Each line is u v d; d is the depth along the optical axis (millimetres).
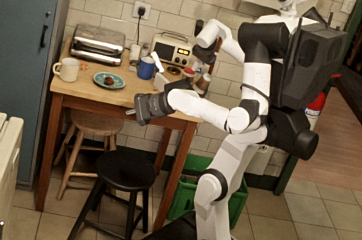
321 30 1780
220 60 2912
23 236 2476
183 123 2439
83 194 2870
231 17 2786
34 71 2397
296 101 1815
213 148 3212
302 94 1788
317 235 3125
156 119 2421
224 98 3037
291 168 3269
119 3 2715
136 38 2820
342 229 3248
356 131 4597
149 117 1924
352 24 2791
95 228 2667
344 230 3244
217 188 2137
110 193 2943
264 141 1970
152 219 2851
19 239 2452
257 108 1664
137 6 2717
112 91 2373
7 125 1758
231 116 1693
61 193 2758
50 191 2814
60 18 2348
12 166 1714
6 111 2497
